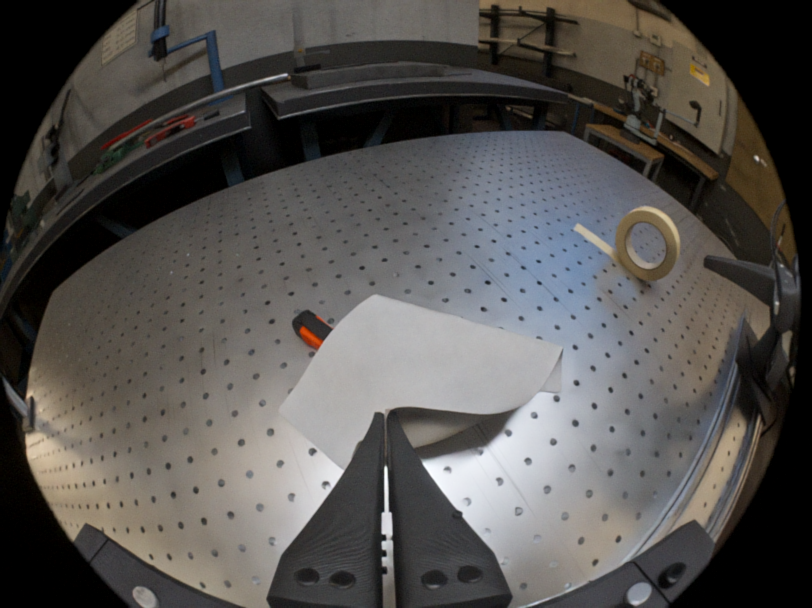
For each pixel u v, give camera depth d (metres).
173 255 0.331
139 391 0.199
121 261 0.338
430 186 0.410
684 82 0.862
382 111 0.684
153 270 0.313
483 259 0.301
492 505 0.153
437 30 0.996
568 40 1.737
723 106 0.601
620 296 0.265
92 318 0.258
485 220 0.351
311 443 0.183
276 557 0.129
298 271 0.295
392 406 0.184
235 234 0.350
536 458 0.171
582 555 0.118
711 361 0.198
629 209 0.400
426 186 0.414
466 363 0.196
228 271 0.300
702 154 1.179
